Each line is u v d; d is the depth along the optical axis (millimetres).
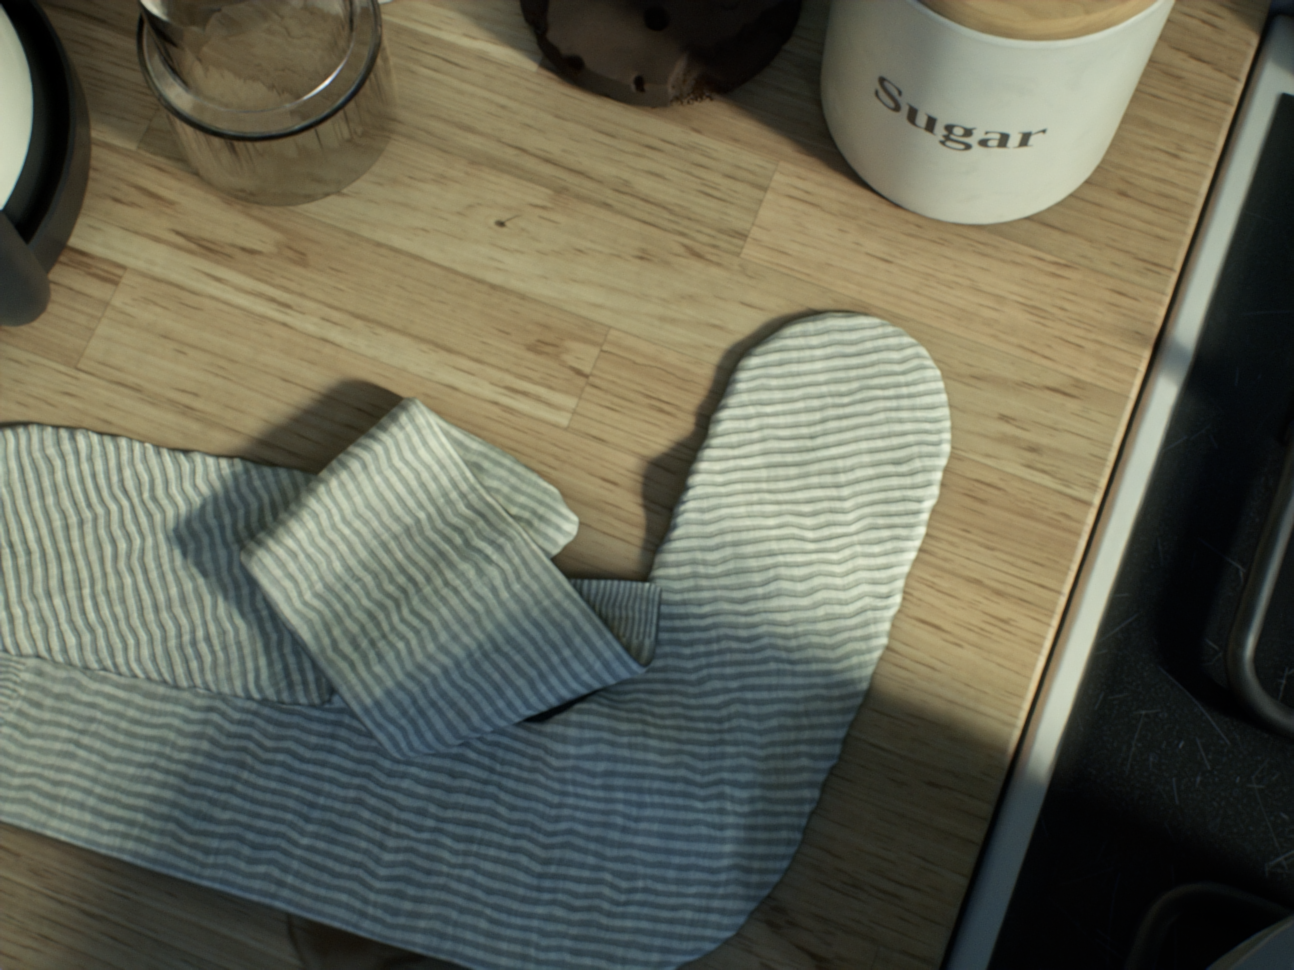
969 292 731
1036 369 723
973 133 672
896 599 692
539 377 721
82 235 736
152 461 706
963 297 731
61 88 730
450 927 658
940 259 735
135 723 679
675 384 720
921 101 666
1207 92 756
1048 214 741
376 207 740
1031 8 604
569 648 667
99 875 667
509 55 759
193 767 674
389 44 760
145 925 662
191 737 677
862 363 718
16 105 697
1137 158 748
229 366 721
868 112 698
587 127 750
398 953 660
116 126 749
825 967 660
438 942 657
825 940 662
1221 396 729
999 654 691
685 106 753
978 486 709
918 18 625
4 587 689
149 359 722
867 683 685
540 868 664
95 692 682
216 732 678
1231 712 695
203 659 681
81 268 732
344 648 671
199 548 697
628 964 656
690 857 663
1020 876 678
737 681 684
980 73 636
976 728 684
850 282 732
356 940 660
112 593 689
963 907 689
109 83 755
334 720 678
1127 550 713
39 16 737
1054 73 633
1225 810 685
